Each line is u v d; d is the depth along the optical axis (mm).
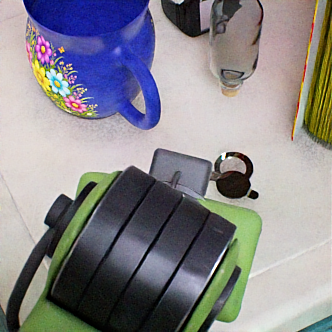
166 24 847
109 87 725
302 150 771
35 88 806
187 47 832
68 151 770
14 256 719
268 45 834
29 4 716
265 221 734
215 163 761
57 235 403
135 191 397
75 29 802
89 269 387
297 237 726
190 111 793
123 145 773
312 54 697
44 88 748
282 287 705
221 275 391
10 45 833
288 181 754
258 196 742
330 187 751
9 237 728
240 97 801
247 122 787
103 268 386
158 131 781
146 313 387
